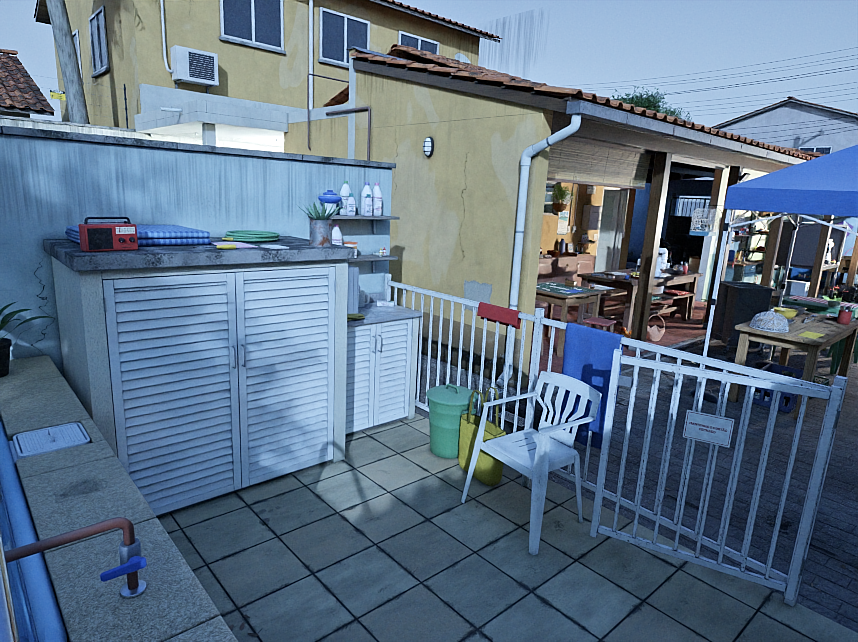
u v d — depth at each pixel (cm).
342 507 320.3
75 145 304.5
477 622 239.0
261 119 780.2
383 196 449.5
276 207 390.0
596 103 488.3
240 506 316.1
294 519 306.4
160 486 297.2
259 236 340.5
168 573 144.4
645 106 1790.5
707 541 285.7
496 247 533.8
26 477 187.0
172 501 303.0
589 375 322.3
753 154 693.0
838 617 253.2
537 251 511.3
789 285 1085.7
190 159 345.6
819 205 436.7
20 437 214.9
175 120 787.6
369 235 448.1
